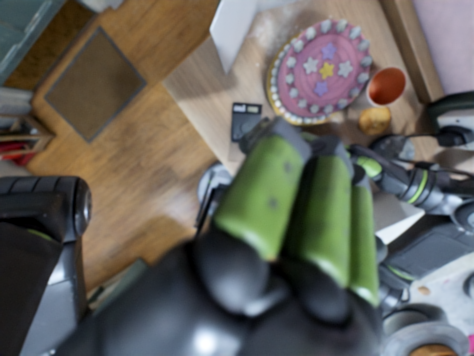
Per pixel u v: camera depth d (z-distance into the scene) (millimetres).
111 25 1158
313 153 58
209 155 1406
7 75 1108
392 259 335
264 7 370
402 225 523
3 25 900
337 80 307
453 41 321
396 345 574
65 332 234
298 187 50
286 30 388
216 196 1120
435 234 263
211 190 1136
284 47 354
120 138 1401
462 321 638
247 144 75
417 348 552
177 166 1451
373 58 396
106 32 1172
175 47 1178
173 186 1512
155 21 1138
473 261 423
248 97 436
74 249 231
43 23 998
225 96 438
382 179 271
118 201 1590
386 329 650
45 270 133
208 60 415
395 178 259
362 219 53
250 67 415
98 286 1838
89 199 242
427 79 375
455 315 630
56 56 1201
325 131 452
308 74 305
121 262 1826
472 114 325
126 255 1792
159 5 1109
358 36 281
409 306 629
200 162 1429
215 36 243
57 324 226
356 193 60
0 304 100
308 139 69
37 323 214
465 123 337
